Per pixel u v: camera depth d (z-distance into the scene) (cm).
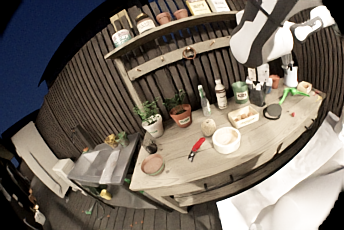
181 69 72.5
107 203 81.9
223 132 46.3
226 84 76.7
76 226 49.7
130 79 68.6
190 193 72.0
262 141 33.1
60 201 91.3
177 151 51.0
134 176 44.7
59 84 71.3
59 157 135.8
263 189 25.3
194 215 68.5
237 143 35.7
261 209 18.7
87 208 88.4
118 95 80.3
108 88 77.3
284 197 5.2
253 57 14.3
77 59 63.4
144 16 45.9
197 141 50.1
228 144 40.2
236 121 47.6
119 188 101.9
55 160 124.3
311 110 23.0
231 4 45.6
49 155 113.3
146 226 66.4
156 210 83.8
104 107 84.7
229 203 28.7
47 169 93.7
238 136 37.4
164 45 64.7
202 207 73.5
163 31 50.0
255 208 20.7
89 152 90.3
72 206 86.8
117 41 47.6
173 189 39.5
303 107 28.7
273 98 50.3
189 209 76.1
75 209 81.8
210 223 55.5
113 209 90.0
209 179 36.2
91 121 91.5
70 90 75.6
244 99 59.7
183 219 67.6
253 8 6.7
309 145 21.1
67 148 116.7
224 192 60.8
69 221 53.2
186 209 74.1
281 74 68.2
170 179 37.8
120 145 80.9
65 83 71.8
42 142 105.3
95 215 78.2
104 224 66.3
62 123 93.8
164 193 41.9
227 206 28.0
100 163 66.3
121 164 58.7
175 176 38.3
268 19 5.9
